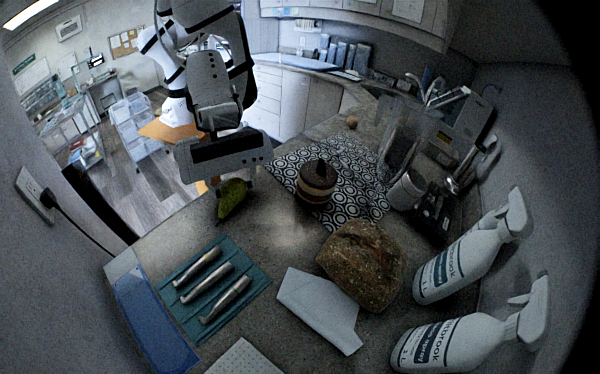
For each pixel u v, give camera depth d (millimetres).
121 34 2244
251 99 428
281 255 359
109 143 2319
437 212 389
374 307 252
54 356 65
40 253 139
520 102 167
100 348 150
